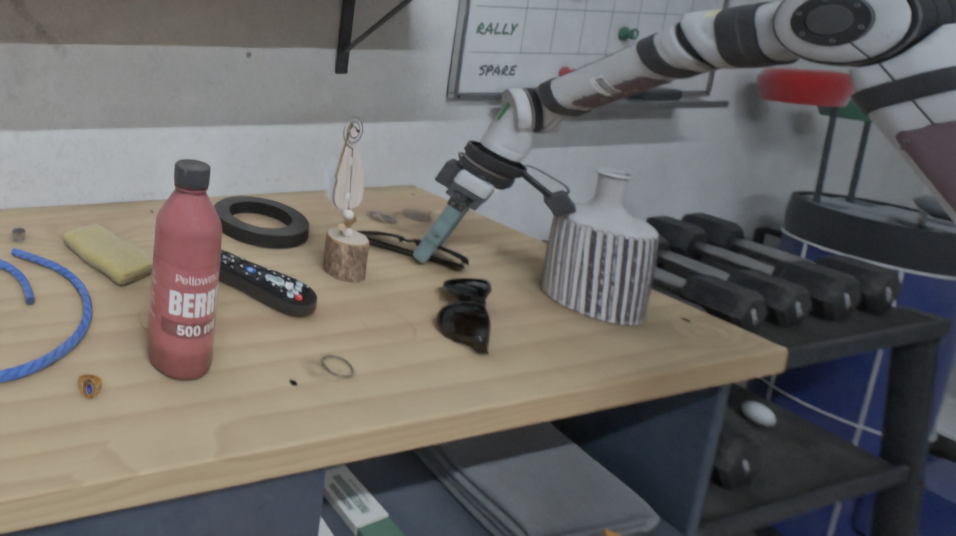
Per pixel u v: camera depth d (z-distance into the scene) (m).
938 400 1.035
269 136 0.955
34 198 0.865
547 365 0.522
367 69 0.984
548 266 0.652
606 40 1.097
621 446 0.685
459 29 1.007
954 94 0.332
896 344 0.850
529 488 0.620
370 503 0.634
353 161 0.676
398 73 1.003
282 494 0.438
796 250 1.157
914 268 1.018
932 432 1.050
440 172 0.708
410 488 0.670
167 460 0.398
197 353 0.475
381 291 0.646
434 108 1.035
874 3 0.359
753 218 1.328
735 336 0.582
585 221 0.612
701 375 0.533
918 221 1.024
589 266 0.605
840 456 0.952
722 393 0.597
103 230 0.740
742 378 0.550
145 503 0.391
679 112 1.206
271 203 0.861
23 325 0.553
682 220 1.147
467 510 0.644
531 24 1.042
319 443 0.423
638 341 0.566
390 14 0.849
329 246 0.681
